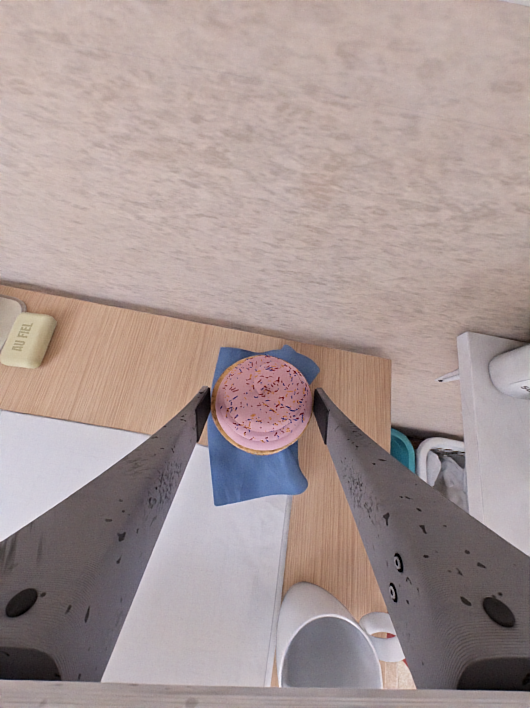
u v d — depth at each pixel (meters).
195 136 0.177
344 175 0.183
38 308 0.412
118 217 0.259
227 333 0.417
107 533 0.063
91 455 0.347
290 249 0.258
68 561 0.056
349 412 0.387
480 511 0.265
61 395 0.371
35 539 0.061
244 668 0.285
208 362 0.400
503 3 0.107
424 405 0.689
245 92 0.150
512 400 0.302
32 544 0.060
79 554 0.058
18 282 0.438
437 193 0.183
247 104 0.155
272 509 0.338
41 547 0.059
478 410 0.296
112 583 0.060
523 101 0.132
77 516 0.067
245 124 0.165
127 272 0.349
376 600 0.314
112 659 0.282
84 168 0.214
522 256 0.217
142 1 0.124
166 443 0.101
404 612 0.060
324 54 0.130
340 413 0.129
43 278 0.409
